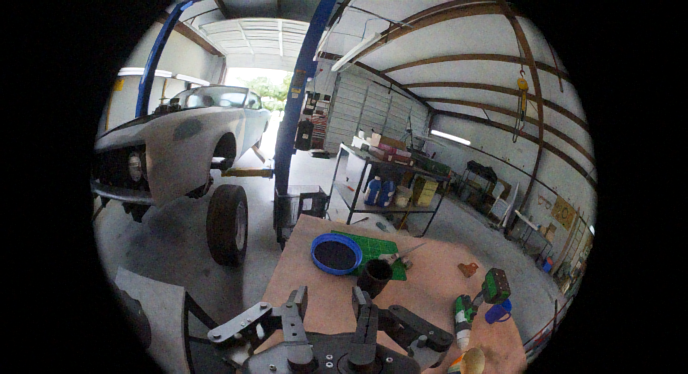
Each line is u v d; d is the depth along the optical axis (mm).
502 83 1886
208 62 2911
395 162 1408
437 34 1830
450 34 1601
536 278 1223
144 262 482
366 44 1891
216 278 893
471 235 2655
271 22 1717
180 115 462
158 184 351
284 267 439
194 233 1156
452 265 595
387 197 1513
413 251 655
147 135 242
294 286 389
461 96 4095
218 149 1419
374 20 2120
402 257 606
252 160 3523
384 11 1688
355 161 3183
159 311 103
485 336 223
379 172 1733
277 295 345
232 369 278
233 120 1183
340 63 2959
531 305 681
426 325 66
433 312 365
